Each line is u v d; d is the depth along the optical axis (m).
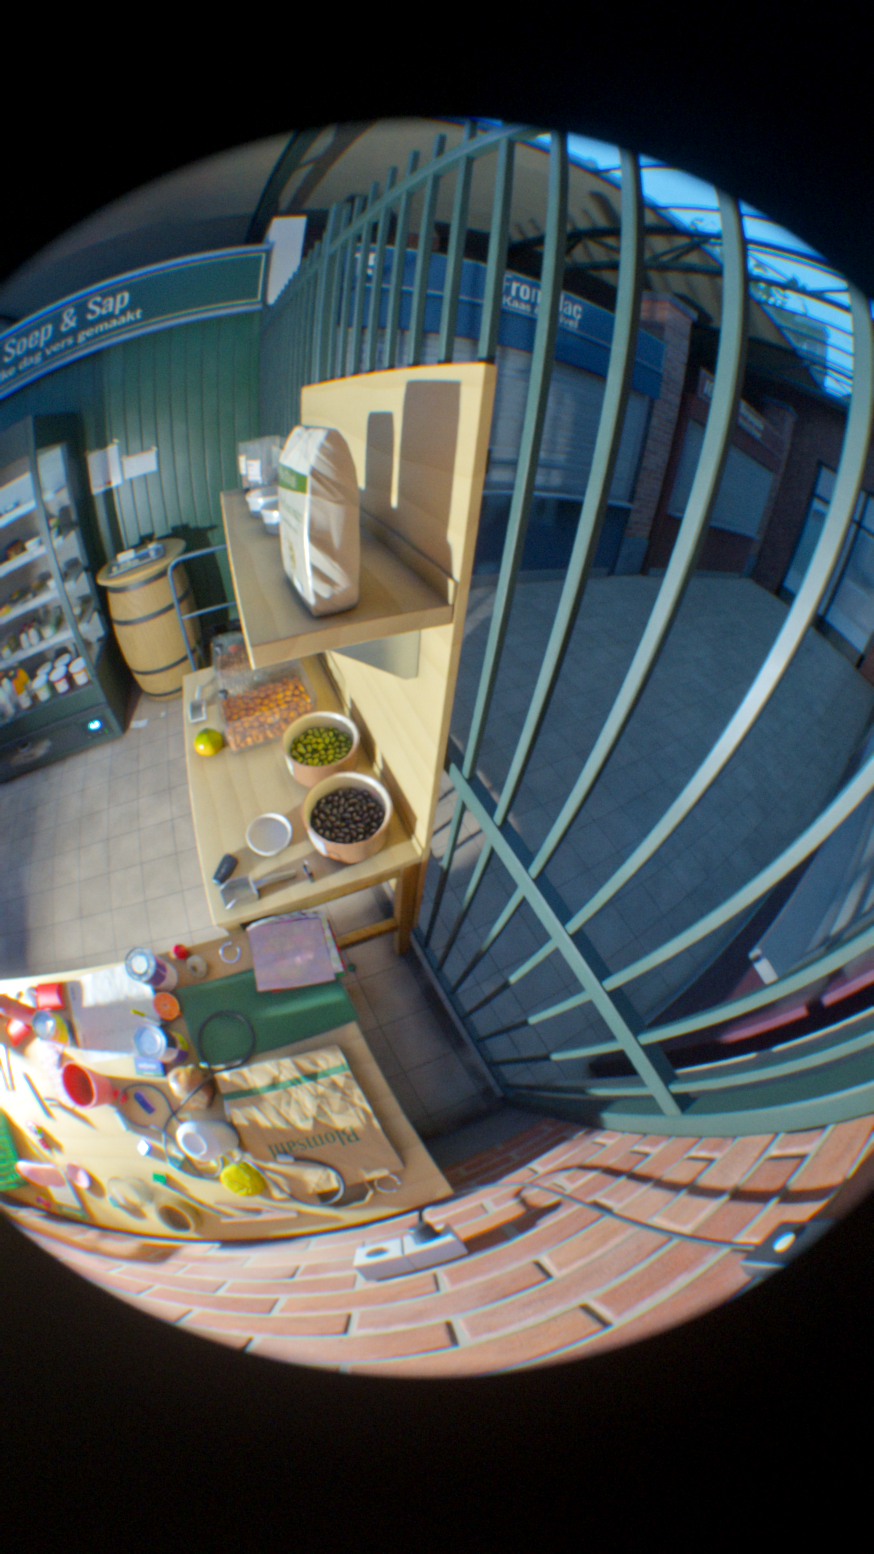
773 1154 0.129
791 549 4.732
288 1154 0.452
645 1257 0.091
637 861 0.375
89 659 1.690
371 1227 0.367
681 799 0.309
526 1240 0.215
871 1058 0.106
